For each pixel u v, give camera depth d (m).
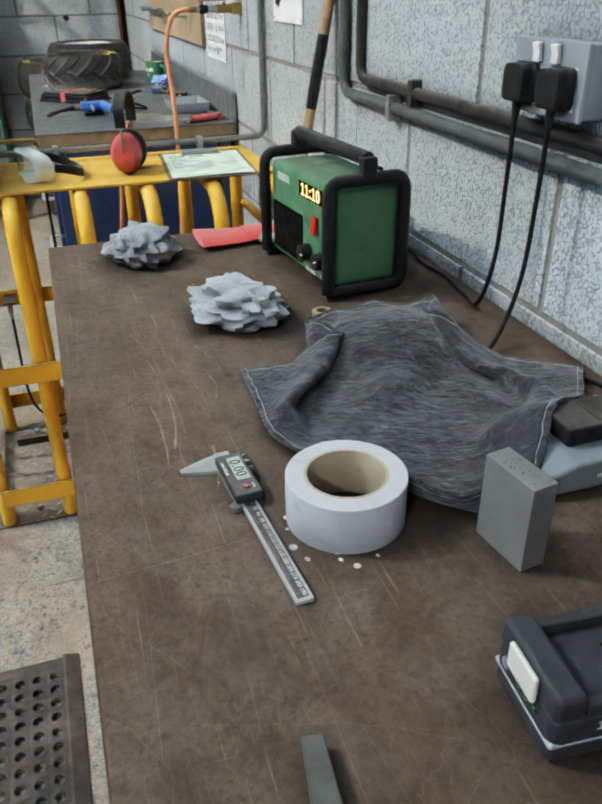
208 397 0.899
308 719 0.508
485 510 0.655
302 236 1.220
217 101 2.669
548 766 0.475
